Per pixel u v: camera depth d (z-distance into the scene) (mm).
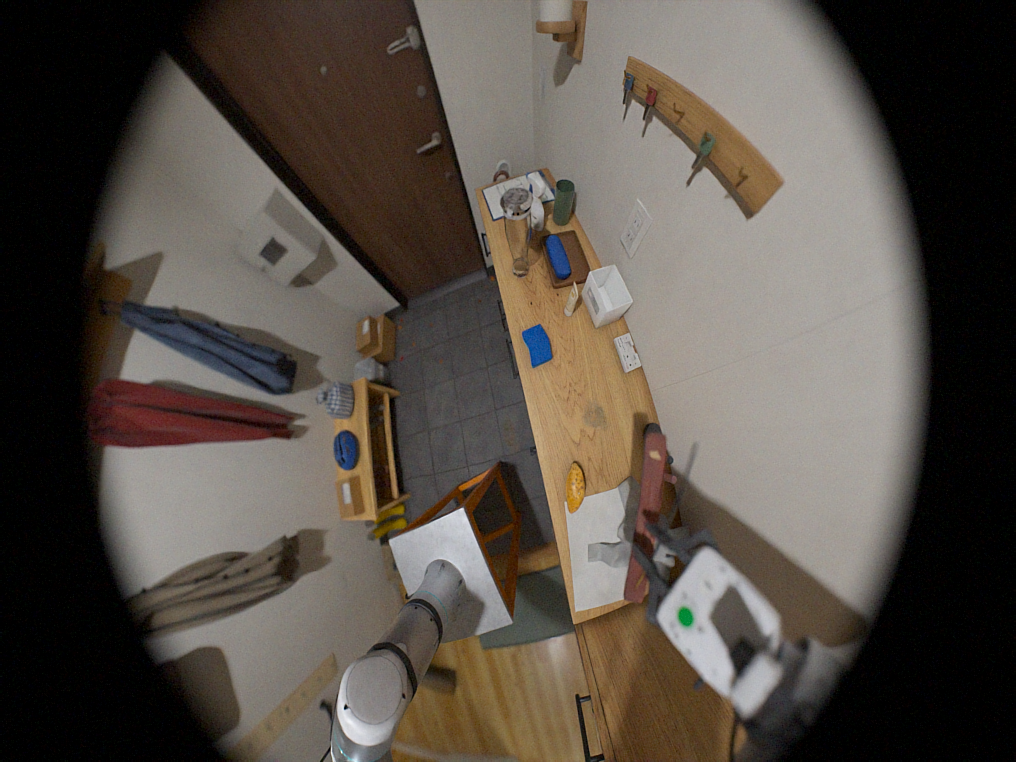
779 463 146
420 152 792
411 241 1244
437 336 1612
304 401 902
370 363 1439
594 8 196
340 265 1072
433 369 1545
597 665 255
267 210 498
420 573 495
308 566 622
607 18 190
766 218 125
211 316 419
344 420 1088
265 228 535
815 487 90
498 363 1474
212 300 423
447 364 1536
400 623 277
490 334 1541
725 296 219
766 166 99
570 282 586
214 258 421
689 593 117
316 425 954
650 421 472
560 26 240
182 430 240
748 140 108
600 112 349
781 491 138
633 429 476
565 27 241
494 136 767
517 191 415
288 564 491
